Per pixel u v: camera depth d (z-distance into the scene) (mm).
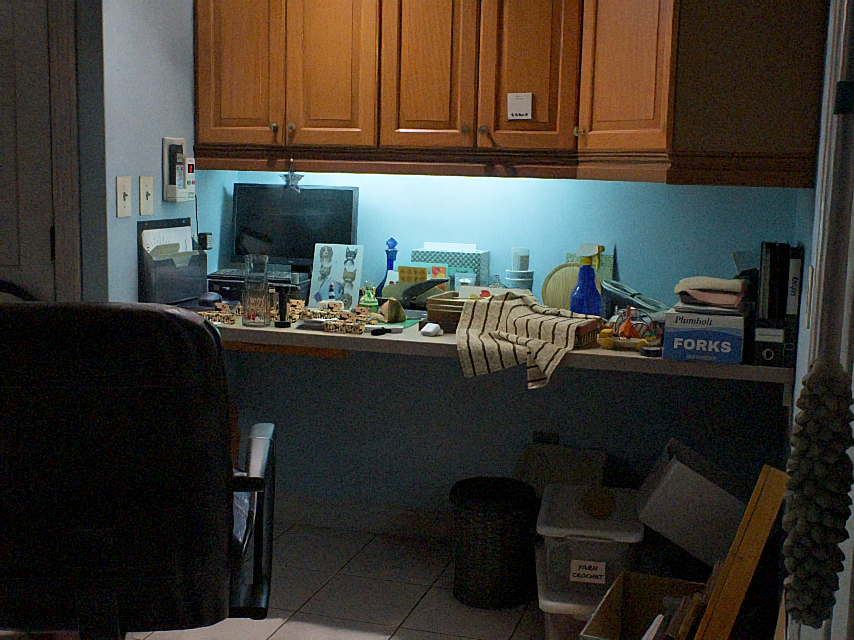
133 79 3071
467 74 3119
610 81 2906
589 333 2894
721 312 2641
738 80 2352
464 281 3338
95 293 3033
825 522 956
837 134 930
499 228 3487
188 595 1934
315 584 3280
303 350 3115
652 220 3342
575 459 3440
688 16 2364
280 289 3039
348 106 3239
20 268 3096
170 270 3258
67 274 3035
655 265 3358
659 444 3429
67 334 1723
